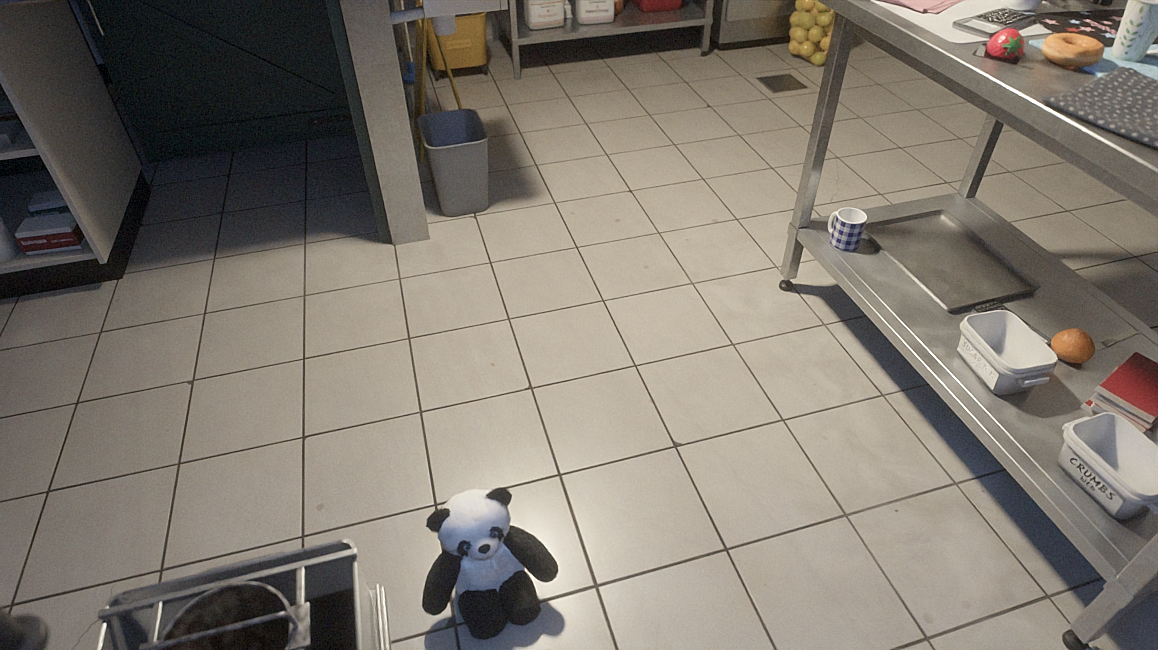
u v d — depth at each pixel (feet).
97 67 7.956
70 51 7.321
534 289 7.371
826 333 6.820
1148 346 5.504
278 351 6.693
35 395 6.281
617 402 6.171
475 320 7.009
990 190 8.805
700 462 5.675
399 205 7.698
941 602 4.762
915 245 6.545
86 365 6.568
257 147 9.036
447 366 6.524
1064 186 8.871
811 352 6.623
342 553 3.815
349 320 7.024
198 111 8.553
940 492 5.432
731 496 5.428
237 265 7.737
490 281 7.480
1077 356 5.266
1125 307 7.076
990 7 5.064
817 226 6.808
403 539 5.168
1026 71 4.183
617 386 6.315
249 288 7.427
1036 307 5.873
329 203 8.688
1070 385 5.196
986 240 6.614
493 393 6.265
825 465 5.639
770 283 7.415
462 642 4.594
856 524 5.229
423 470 5.636
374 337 6.831
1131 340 5.558
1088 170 3.788
